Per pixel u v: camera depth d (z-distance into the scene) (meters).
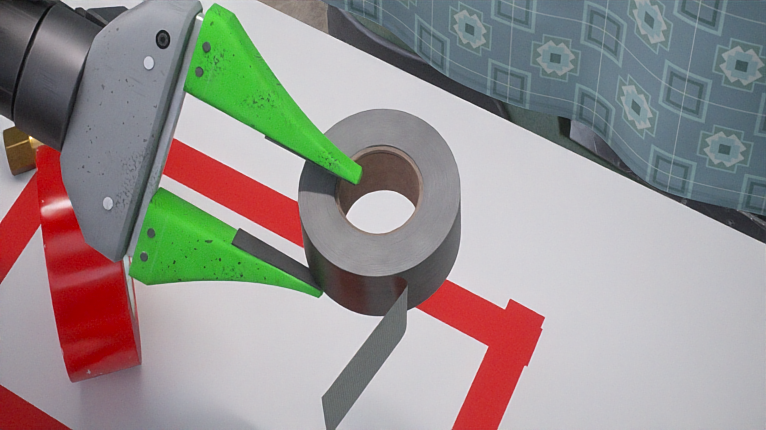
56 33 0.763
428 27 1.126
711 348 1.001
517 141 1.104
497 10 1.071
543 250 1.048
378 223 1.063
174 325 1.017
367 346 0.737
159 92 0.760
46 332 1.015
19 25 0.762
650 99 1.035
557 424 0.970
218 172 1.091
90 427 0.973
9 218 1.069
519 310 1.020
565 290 1.029
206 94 0.766
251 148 1.104
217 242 0.784
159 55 0.756
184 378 0.993
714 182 1.054
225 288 1.033
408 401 0.981
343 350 1.004
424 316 1.018
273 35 1.168
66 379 0.994
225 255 0.785
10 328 1.017
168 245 0.784
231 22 0.768
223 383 0.990
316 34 1.168
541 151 1.098
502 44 1.089
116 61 0.759
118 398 0.985
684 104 1.017
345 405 0.741
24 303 1.028
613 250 1.047
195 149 1.103
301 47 1.160
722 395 0.981
